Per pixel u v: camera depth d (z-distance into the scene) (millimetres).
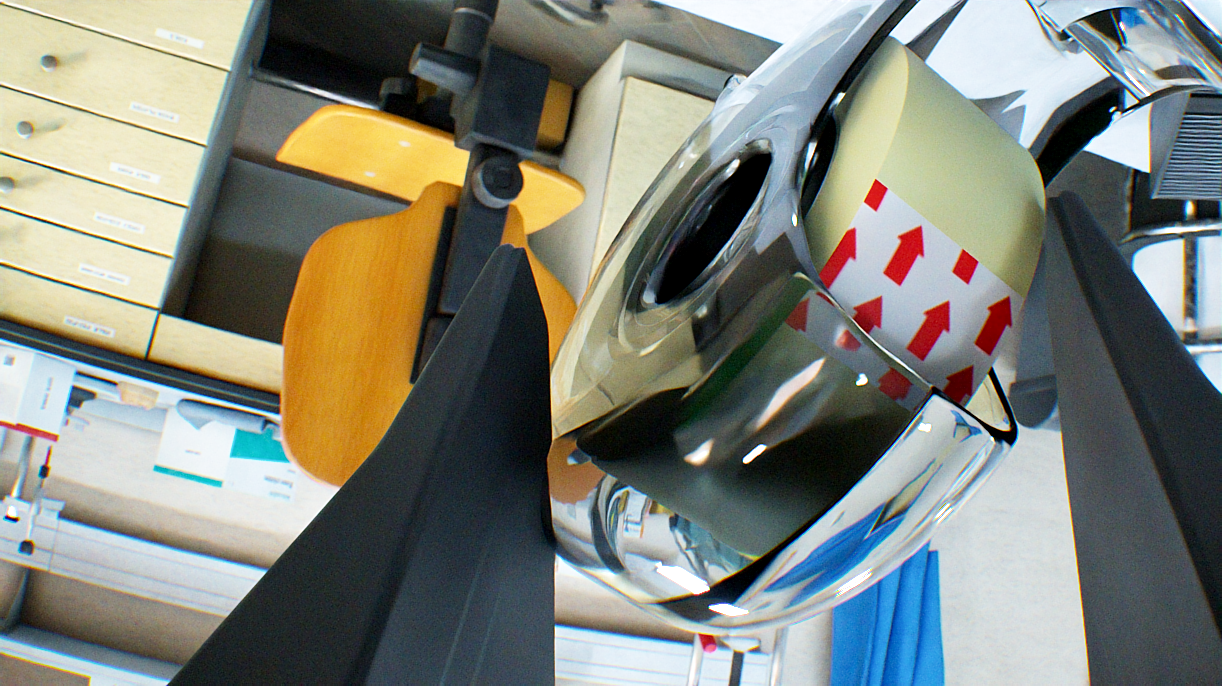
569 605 2391
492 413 98
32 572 1997
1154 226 1830
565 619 2378
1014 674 2731
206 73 1827
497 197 1285
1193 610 66
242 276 2289
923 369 95
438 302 1274
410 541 81
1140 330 85
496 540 96
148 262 1702
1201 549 67
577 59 2333
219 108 1838
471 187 1309
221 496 2196
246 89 2306
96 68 1758
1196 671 66
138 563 2039
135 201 1722
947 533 2786
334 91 2300
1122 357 83
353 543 80
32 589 1989
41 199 1664
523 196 1608
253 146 2445
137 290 1682
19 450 2065
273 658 72
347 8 2277
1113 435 85
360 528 82
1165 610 73
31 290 1617
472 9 1655
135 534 2105
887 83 108
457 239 1290
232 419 1731
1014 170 106
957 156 101
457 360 97
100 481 2111
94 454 2123
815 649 2562
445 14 2235
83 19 1772
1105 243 95
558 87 2449
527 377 108
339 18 2328
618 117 2110
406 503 83
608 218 2019
